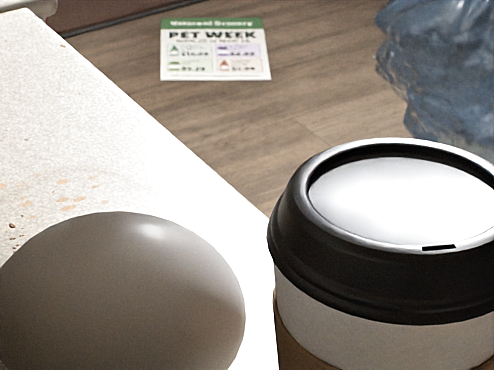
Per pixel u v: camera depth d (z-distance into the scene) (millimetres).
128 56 2564
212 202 493
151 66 2530
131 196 495
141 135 534
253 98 2432
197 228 478
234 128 2335
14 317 360
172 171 511
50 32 613
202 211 487
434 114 2399
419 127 2356
